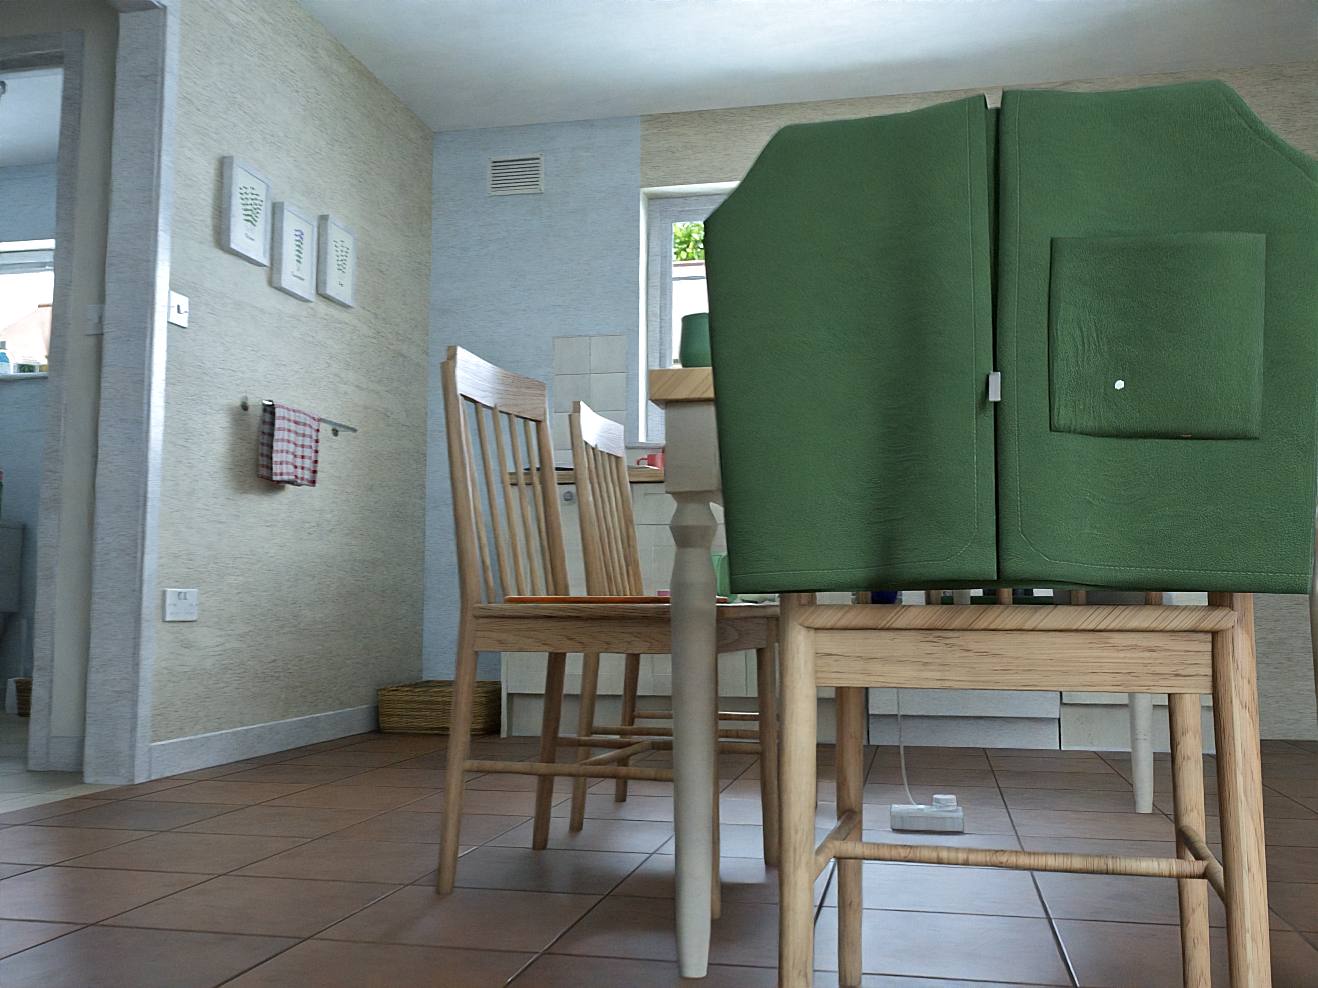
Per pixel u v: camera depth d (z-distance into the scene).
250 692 3.667
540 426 2.365
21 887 1.979
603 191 4.940
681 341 1.652
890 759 3.654
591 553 2.534
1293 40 4.271
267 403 3.646
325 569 4.136
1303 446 0.973
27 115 4.958
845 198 1.100
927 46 4.325
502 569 2.098
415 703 4.339
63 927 1.735
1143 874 1.204
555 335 4.925
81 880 2.030
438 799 2.882
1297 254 0.979
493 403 2.197
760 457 1.087
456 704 1.957
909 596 3.979
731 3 4.019
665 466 1.561
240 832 2.460
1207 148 1.018
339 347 4.262
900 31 4.212
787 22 4.149
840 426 1.089
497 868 2.131
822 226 1.102
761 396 1.093
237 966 1.551
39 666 3.381
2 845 2.321
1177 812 1.400
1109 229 1.037
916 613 1.102
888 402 1.076
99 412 3.433
